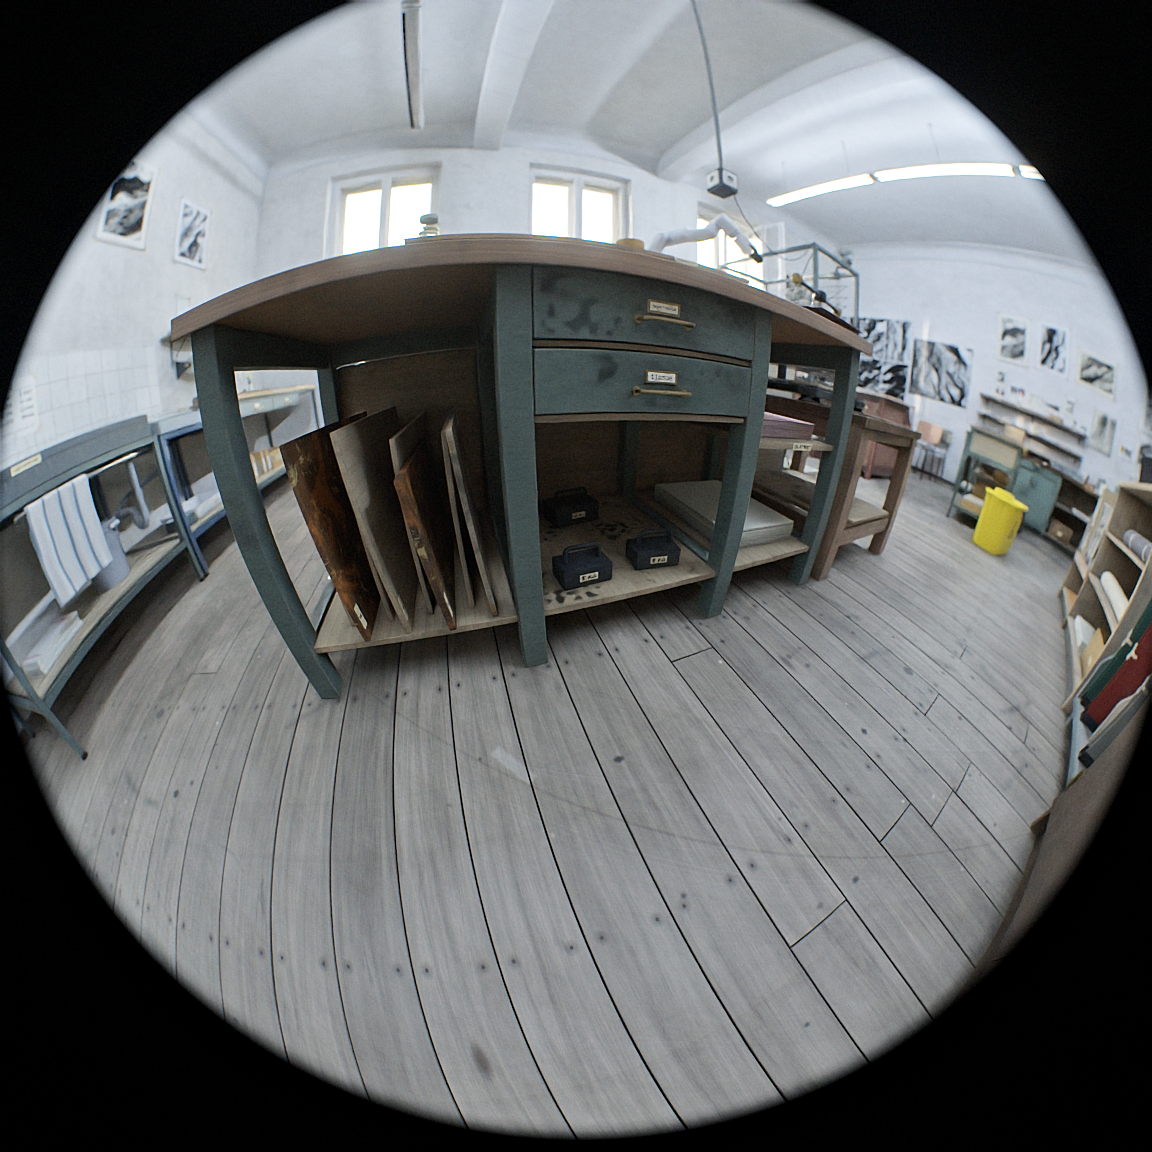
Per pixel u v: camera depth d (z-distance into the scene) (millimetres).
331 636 649
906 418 2462
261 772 443
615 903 349
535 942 286
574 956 266
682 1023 144
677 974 225
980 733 423
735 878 361
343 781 493
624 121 1747
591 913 334
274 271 1897
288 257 1891
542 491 1353
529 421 558
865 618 932
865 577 1158
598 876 393
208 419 334
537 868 405
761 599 1066
